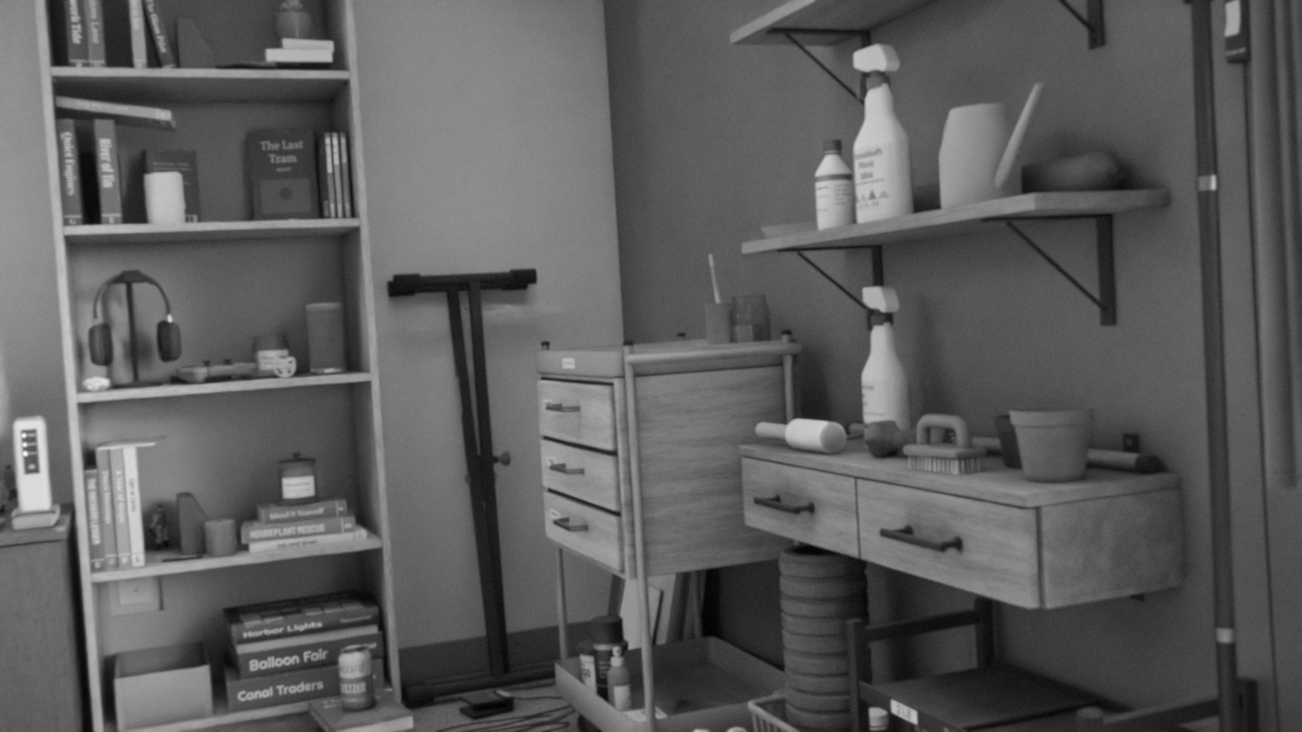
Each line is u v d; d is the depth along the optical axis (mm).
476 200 3133
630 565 2180
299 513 2767
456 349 3055
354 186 2763
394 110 3056
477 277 3023
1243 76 1397
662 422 2195
